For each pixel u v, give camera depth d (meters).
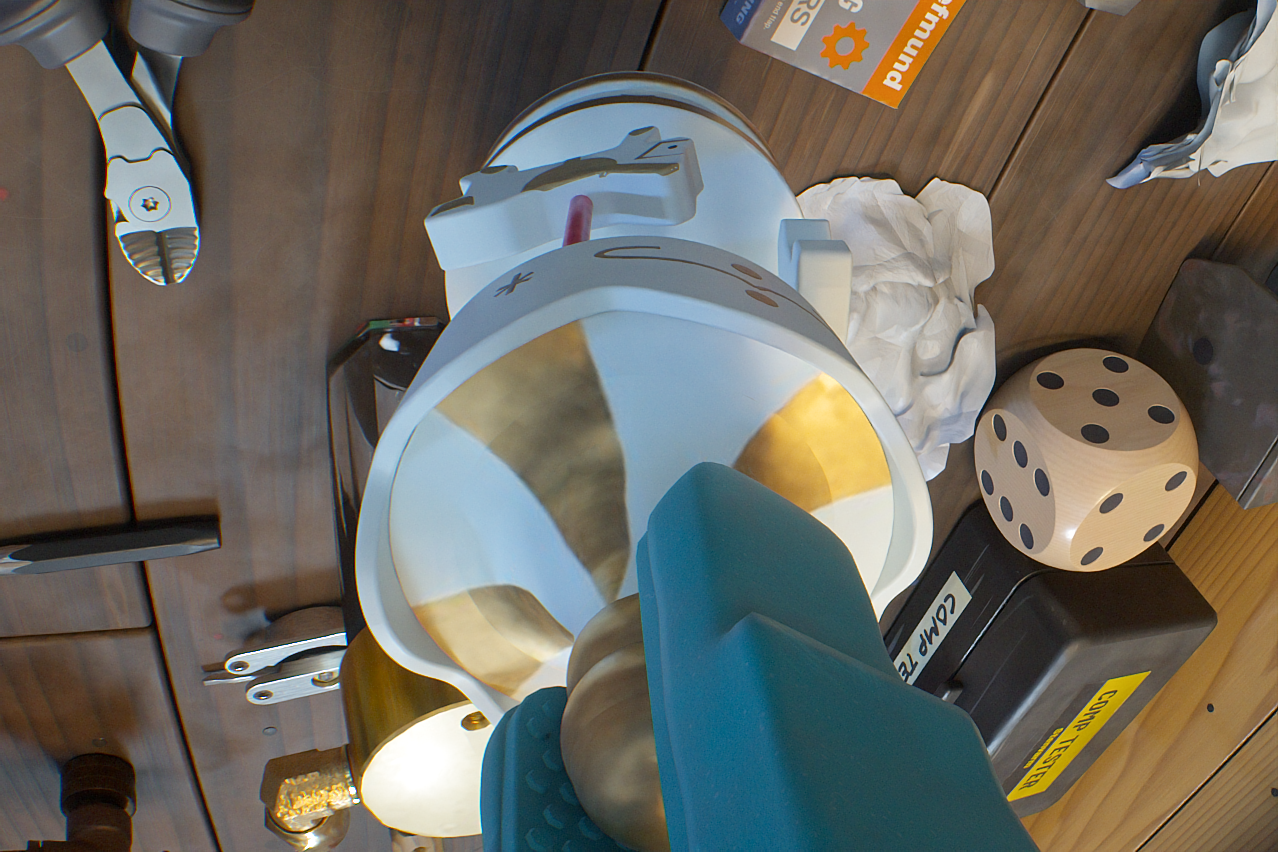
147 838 0.293
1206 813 0.656
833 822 0.055
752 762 0.061
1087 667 0.473
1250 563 0.627
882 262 0.323
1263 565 0.620
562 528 0.105
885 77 0.267
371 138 0.205
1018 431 0.411
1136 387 0.432
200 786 0.300
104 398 0.192
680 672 0.072
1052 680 0.459
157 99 0.153
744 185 0.187
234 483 0.238
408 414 0.091
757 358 0.113
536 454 0.105
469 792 0.189
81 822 0.234
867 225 0.320
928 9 0.258
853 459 0.128
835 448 0.126
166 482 0.221
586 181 0.136
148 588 0.241
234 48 0.166
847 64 0.257
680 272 0.109
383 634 0.102
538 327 0.095
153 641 0.248
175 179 0.166
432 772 0.177
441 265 0.133
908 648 0.521
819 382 0.119
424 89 0.206
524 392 0.102
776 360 0.115
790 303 0.120
